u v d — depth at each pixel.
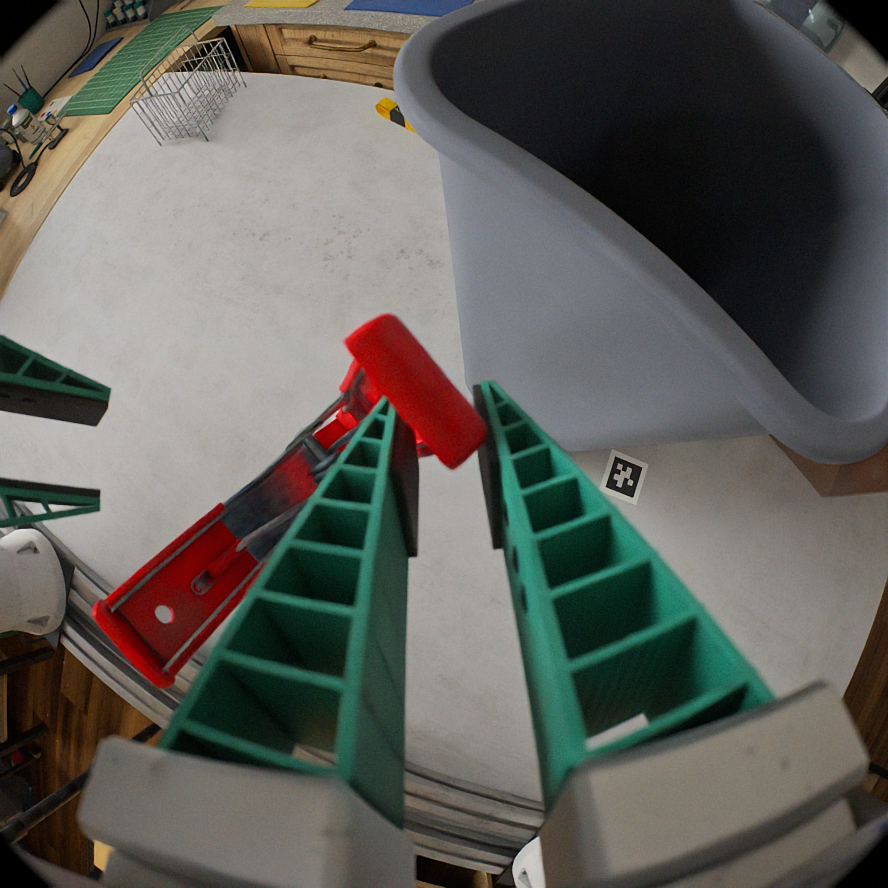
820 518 0.472
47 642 1.216
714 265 0.352
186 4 0.647
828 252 0.184
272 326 0.500
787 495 0.477
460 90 0.137
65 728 1.167
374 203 0.520
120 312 0.505
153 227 0.522
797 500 0.476
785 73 0.153
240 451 0.483
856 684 1.189
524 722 0.447
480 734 0.445
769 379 0.090
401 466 0.076
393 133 0.536
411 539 0.083
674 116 0.256
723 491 0.478
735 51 0.167
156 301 0.506
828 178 0.189
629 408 0.189
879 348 0.105
